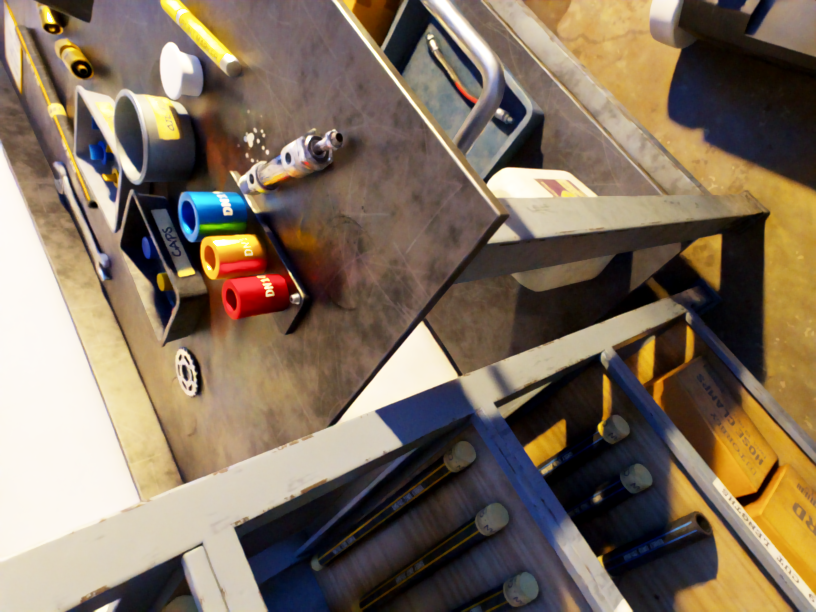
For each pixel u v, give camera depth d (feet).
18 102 3.580
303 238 1.507
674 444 2.130
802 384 3.196
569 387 2.455
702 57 3.269
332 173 1.358
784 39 2.497
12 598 0.855
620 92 3.636
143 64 2.082
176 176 1.914
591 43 3.722
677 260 3.557
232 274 1.572
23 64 3.344
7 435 2.458
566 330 3.394
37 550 0.903
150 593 1.247
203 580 0.993
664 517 2.243
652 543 2.205
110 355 2.839
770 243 3.181
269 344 1.765
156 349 2.596
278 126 1.497
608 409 2.334
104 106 2.288
